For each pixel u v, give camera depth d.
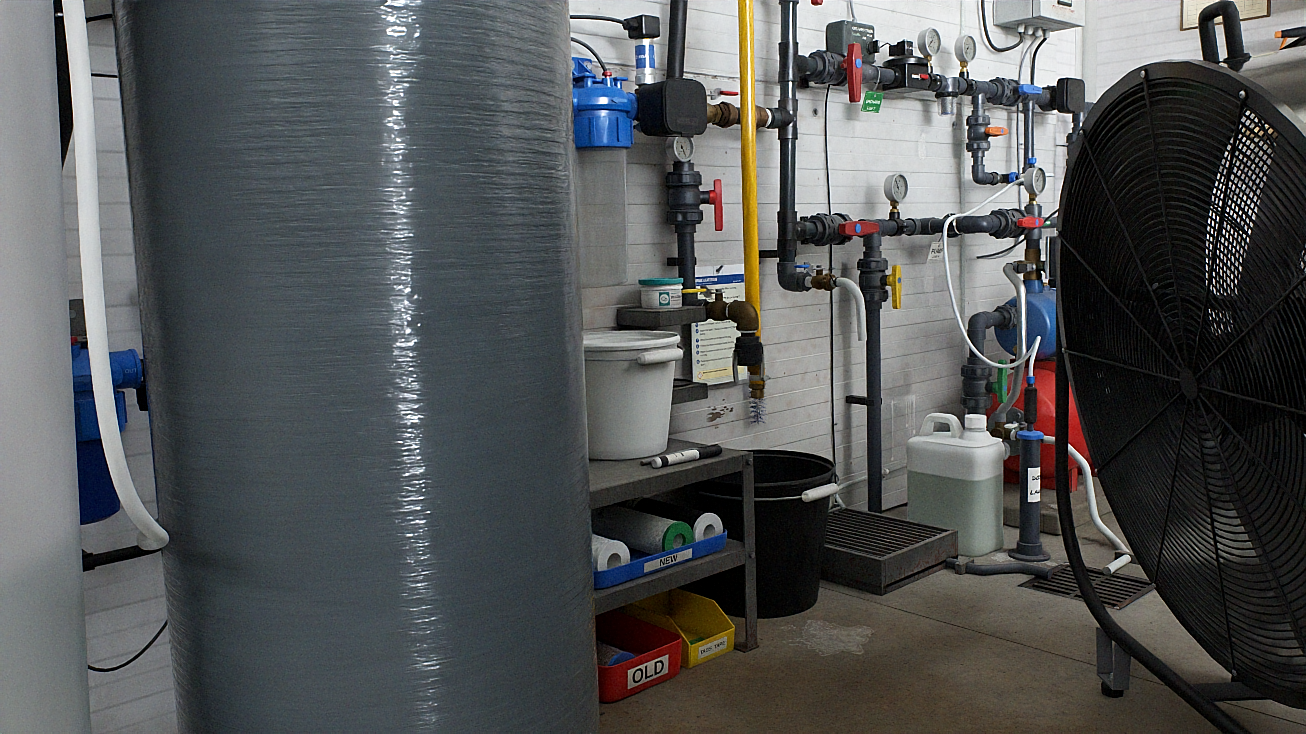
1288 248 0.984
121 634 1.376
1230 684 1.294
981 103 2.504
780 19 2.117
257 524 0.740
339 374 0.724
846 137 2.289
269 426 0.729
